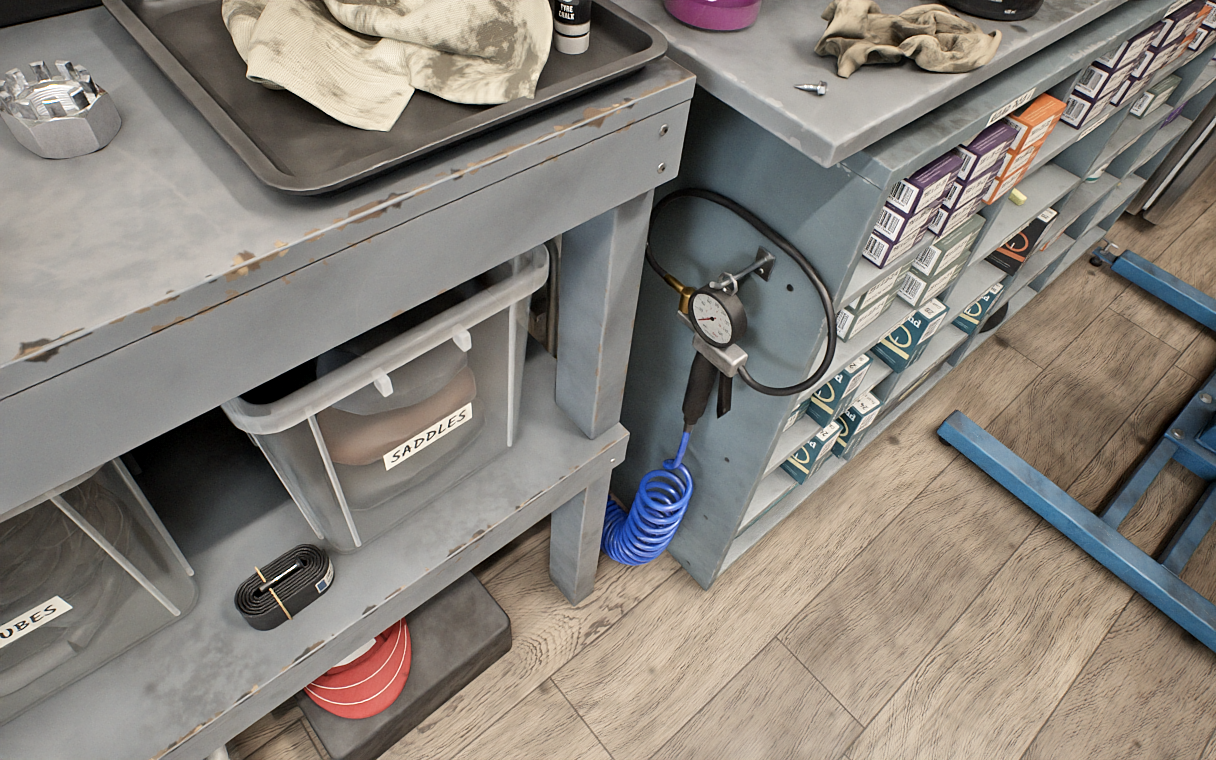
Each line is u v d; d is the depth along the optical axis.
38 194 0.393
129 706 0.649
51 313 0.344
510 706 1.144
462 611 1.125
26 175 0.402
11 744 0.624
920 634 1.271
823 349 0.936
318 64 0.452
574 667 1.190
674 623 1.249
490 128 0.452
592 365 0.769
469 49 0.489
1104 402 1.641
